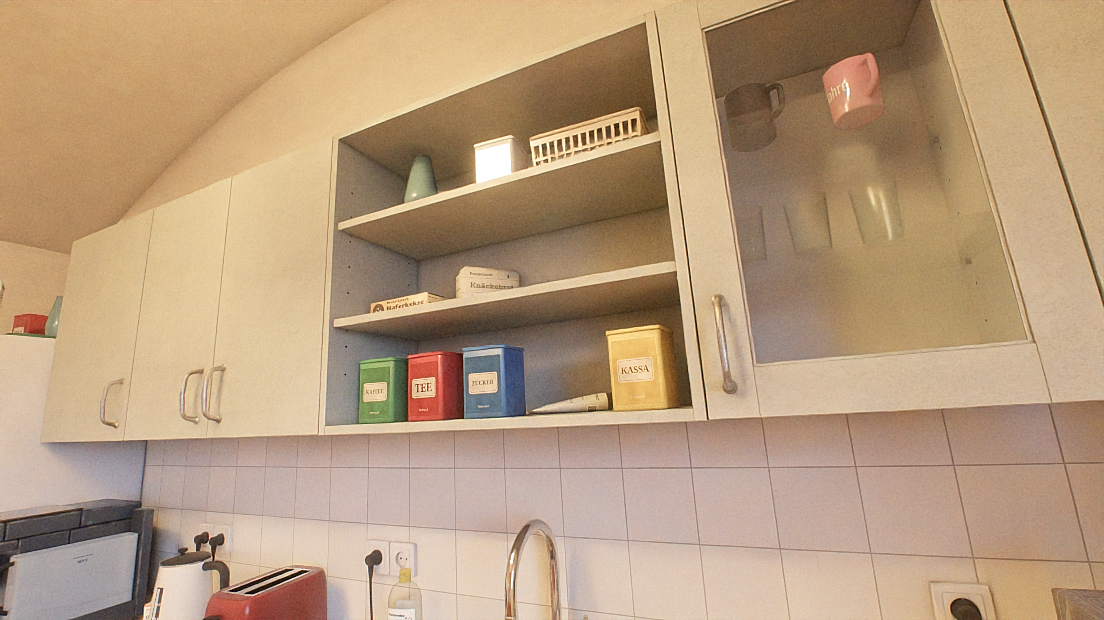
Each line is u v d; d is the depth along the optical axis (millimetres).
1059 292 538
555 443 1107
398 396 1020
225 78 1852
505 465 1151
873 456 847
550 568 984
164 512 1689
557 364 1115
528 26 1378
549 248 1179
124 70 1702
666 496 984
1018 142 579
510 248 1228
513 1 1420
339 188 1118
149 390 1293
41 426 1548
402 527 1245
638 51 907
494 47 1419
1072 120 559
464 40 1478
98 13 1506
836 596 833
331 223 1091
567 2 1333
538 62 921
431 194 1165
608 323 1080
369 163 1224
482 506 1158
